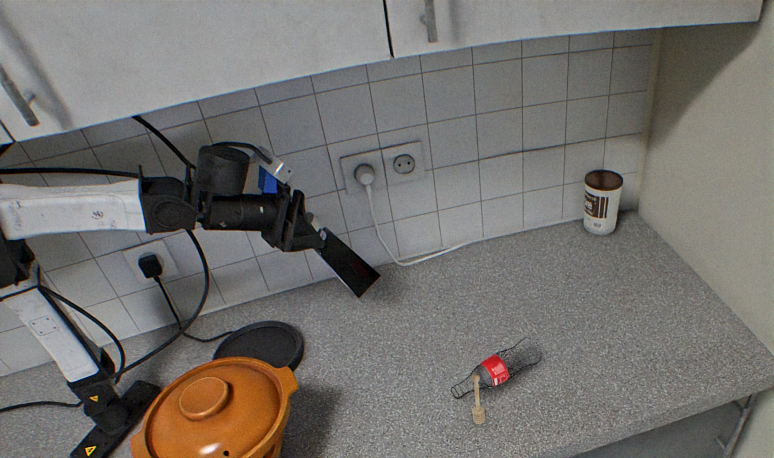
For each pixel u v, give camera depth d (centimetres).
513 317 114.1
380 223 119.0
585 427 96.4
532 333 111.0
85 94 58.3
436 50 69.9
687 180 118.5
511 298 117.8
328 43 64.5
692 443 119.9
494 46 99.1
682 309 115.0
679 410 99.6
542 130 115.9
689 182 118.1
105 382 86.7
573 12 71.9
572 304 116.3
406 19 65.7
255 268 115.4
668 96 114.1
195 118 89.3
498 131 112.7
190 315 117.1
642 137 126.2
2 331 101.8
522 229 133.4
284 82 90.8
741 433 129.0
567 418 97.6
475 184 120.2
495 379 99.2
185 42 58.6
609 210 126.8
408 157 109.1
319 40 63.9
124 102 60.5
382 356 108.0
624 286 119.9
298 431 97.0
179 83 61.4
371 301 118.4
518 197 126.5
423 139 108.4
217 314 117.8
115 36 55.6
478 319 113.9
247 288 118.1
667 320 112.9
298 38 62.8
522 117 112.1
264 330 111.4
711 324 112.1
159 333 114.7
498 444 94.5
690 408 100.6
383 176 110.2
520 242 130.7
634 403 99.5
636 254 127.2
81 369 83.9
